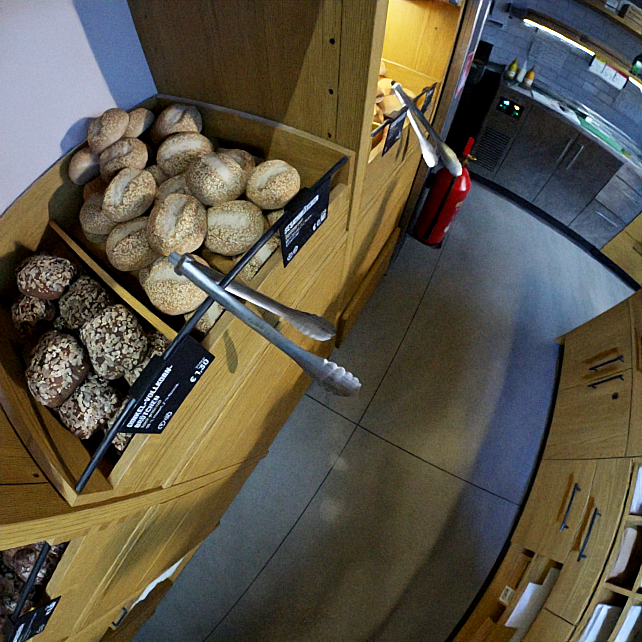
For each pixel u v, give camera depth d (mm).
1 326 238
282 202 361
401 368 1274
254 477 1053
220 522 953
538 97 1098
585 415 812
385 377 1256
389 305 1425
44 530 108
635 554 295
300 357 264
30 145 239
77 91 254
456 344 1324
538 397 1176
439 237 1171
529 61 1204
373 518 971
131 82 326
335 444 1122
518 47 1164
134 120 321
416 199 973
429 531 927
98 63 251
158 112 402
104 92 297
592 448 681
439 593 776
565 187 1415
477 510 951
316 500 1012
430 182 988
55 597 122
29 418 170
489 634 483
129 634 465
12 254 283
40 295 242
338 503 1005
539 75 1245
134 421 186
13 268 293
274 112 334
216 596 780
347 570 862
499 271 1539
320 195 298
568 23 754
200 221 294
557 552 531
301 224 297
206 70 306
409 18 418
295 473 1065
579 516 552
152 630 638
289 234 284
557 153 1276
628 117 957
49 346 196
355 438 1133
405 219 1090
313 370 274
